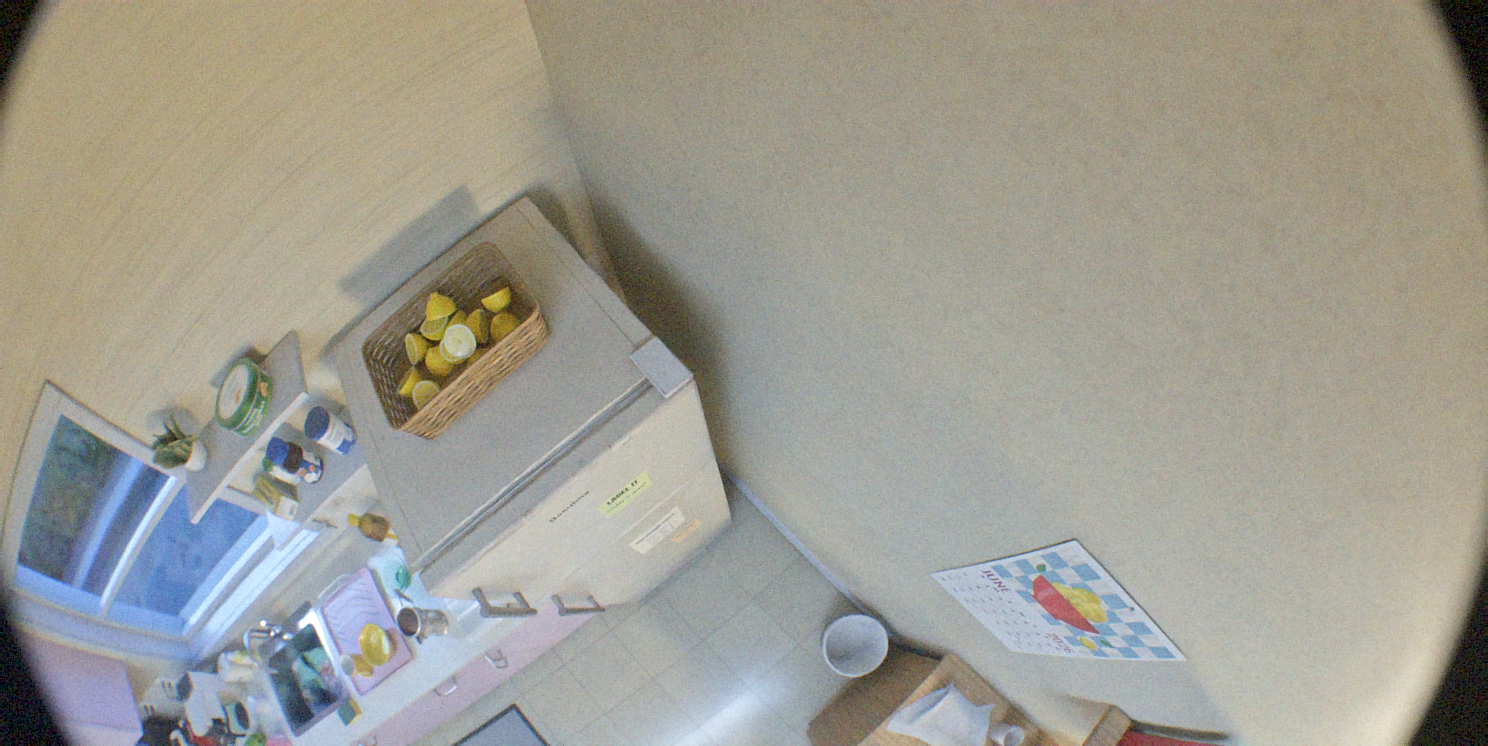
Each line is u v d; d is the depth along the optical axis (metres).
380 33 0.552
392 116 0.681
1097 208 0.252
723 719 1.717
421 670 1.060
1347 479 0.127
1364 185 0.076
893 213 0.424
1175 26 0.136
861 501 1.017
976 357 0.451
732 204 0.651
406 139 0.736
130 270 0.349
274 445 0.757
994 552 0.657
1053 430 0.411
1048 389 0.388
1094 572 0.455
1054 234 0.295
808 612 1.961
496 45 0.741
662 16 0.474
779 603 1.988
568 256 0.924
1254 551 0.227
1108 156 0.223
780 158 0.503
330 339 0.855
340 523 1.182
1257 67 0.107
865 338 0.602
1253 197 0.149
